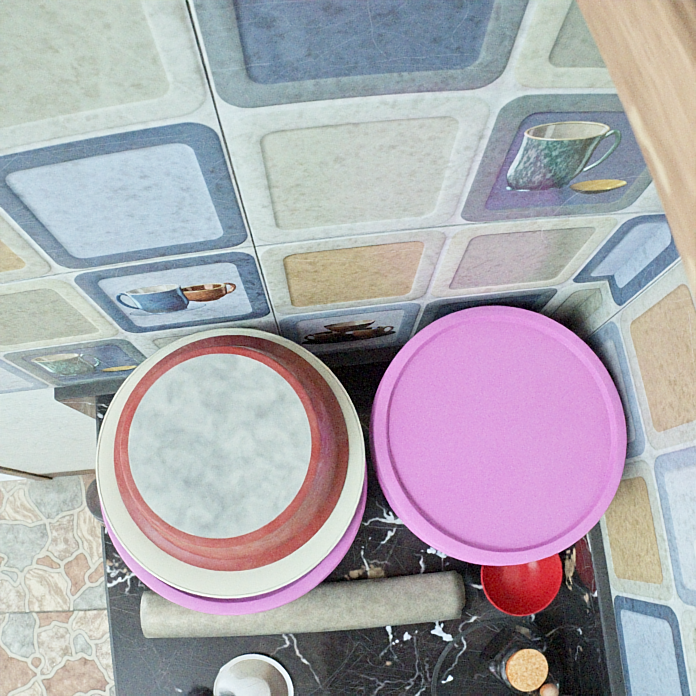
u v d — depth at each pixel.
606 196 0.418
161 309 0.524
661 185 0.101
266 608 0.516
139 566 0.525
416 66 0.271
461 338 0.597
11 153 0.286
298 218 0.404
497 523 0.544
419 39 0.253
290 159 0.335
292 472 0.492
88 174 0.318
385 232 0.439
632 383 0.565
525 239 0.477
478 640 0.763
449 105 0.301
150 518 0.482
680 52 0.088
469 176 0.375
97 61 0.239
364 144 0.330
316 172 0.352
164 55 0.242
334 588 0.750
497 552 0.531
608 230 0.471
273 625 0.730
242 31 0.236
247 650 0.759
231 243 0.424
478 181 0.381
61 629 1.456
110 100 0.264
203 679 0.746
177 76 0.256
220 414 0.504
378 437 0.562
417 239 0.453
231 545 0.477
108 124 0.279
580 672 0.708
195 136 0.301
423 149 0.341
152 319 0.544
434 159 0.353
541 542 0.539
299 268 0.481
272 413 0.505
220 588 0.509
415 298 0.578
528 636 0.764
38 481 1.572
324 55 0.257
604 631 0.634
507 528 0.543
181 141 0.304
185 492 0.487
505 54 0.265
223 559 0.517
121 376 0.703
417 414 0.574
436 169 0.364
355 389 0.862
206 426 0.502
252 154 0.324
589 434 0.569
